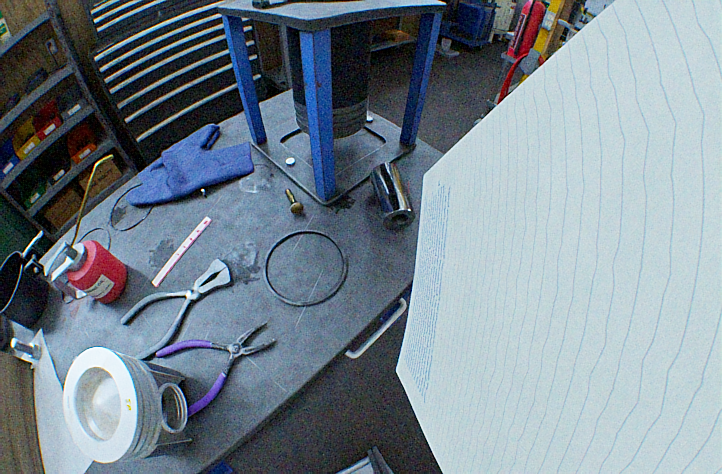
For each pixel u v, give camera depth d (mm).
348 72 371
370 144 561
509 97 97
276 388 312
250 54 1544
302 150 541
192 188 452
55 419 213
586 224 58
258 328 345
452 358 145
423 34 356
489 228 116
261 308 367
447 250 174
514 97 93
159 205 452
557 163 70
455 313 149
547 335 71
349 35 320
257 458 873
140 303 340
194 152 495
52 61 749
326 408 1015
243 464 850
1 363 166
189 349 325
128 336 319
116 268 341
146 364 238
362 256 420
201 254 404
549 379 66
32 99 651
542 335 73
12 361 194
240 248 414
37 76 634
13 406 156
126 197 435
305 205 466
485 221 120
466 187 147
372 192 489
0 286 243
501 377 93
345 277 400
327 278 398
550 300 71
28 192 971
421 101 468
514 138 95
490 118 116
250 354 332
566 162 65
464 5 3078
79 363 180
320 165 393
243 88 419
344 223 450
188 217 440
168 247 406
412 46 3097
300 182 483
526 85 83
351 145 556
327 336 354
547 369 68
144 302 343
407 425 992
